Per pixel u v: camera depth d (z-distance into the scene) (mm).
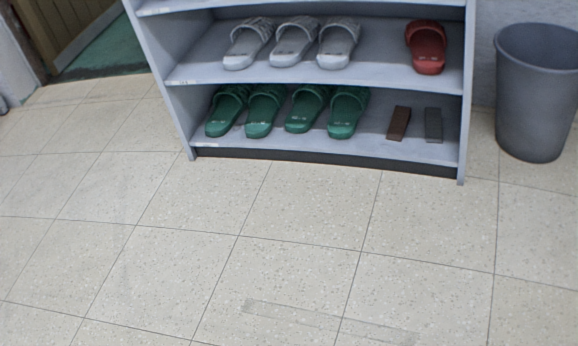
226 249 1208
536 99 942
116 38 2077
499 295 967
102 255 1309
